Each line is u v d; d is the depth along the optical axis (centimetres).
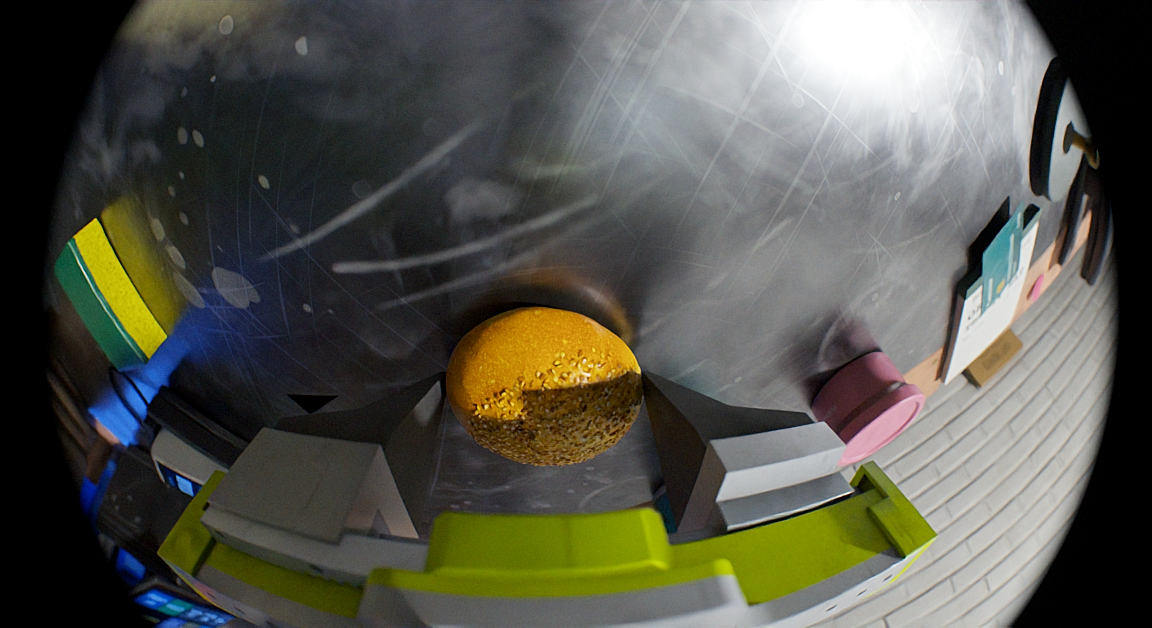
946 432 64.0
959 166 10.0
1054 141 7.0
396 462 7.9
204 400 14.6
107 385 13.2
